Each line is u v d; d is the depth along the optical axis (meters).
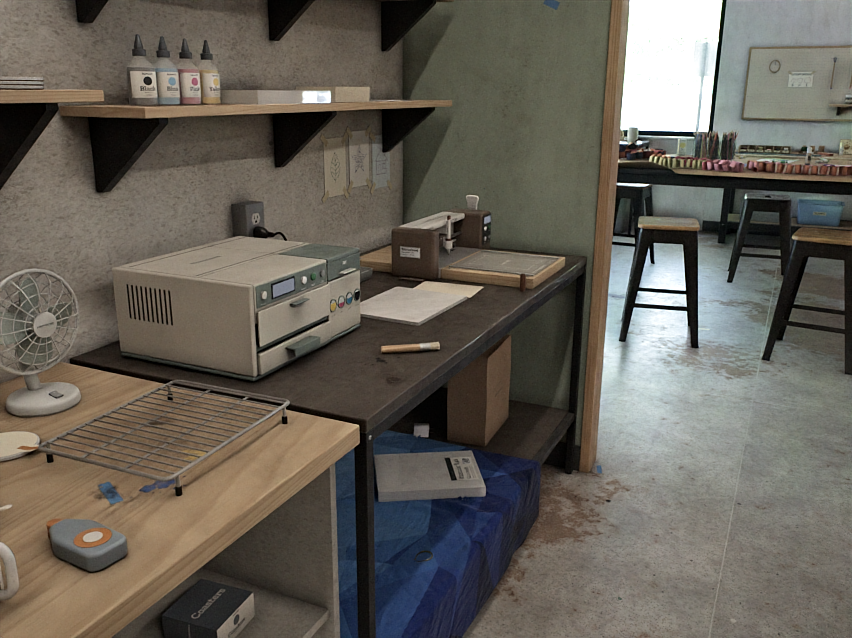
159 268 1.541
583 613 2.064
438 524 2.034
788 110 7.147
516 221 2.703
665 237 4.147
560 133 2.561
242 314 1.429
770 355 4.001
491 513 2.085
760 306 5.025
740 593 2.150
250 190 2.061
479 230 2.551
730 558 2.311
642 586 2.178
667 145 7.700
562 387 2.785
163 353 1.543
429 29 2.665
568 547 2.362
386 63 2.632
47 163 1.494
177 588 1.457
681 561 2.295
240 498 1.053
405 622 1.659
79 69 1.533
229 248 1.741
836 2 6.800
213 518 1.004
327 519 1.348
